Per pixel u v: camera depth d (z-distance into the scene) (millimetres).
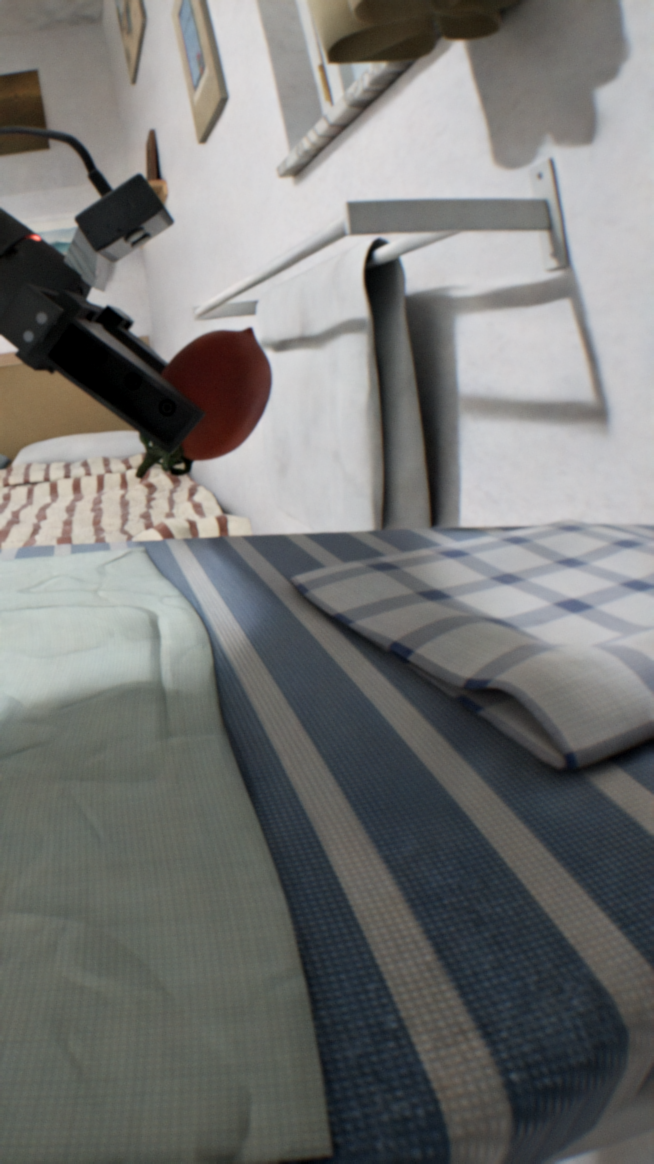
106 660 205
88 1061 69
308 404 772
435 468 625
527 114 371
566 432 403
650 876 70
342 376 624
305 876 98
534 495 453
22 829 125
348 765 128
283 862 103
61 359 319
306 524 823
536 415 439
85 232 327
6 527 1636
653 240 283
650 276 292
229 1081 62
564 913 71
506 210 378
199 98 1299
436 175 523
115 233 321
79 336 324
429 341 603
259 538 328
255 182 1100
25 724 171
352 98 609
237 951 84
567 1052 51
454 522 594
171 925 92
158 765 141
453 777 113
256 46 921
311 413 768
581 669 115
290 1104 56
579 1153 56
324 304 673
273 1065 62
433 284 574
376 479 597
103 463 2477
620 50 263
